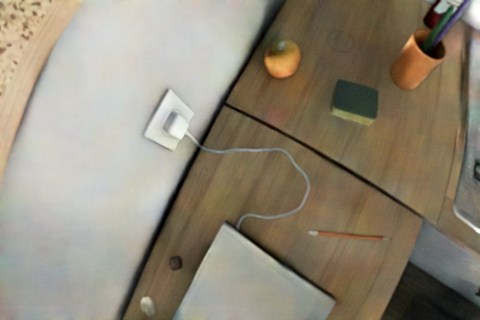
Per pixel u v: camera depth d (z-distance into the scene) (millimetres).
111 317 345
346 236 278
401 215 260
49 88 120
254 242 329
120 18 152
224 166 379
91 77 155
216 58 332
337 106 305
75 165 175
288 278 280
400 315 791
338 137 324
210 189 377
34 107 113
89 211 215
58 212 170
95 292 272
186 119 322
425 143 266
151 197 338
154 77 232
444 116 260
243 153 373
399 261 244
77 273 221
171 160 350
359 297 253
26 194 127
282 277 283
